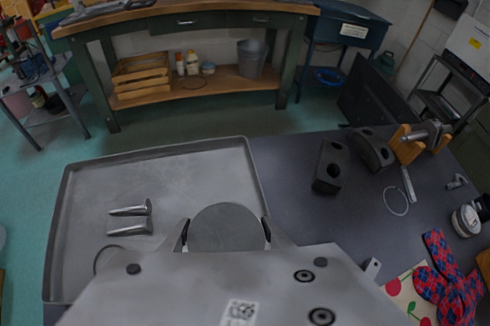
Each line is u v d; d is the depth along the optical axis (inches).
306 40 71.22
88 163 12.86
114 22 32.38
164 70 51.77
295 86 80.74
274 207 13.05
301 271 2.90
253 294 2.45
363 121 58.93
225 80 63.58
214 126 63.35
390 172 15.67
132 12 32.20
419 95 56.05
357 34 53.00
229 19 41.49
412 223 13.07
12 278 29.65
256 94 74.69
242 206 6.10
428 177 15.90
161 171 13.60
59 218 10.52
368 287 2.39
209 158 14.57
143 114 64.37
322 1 48.93
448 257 11.19
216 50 67.25
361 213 13.28
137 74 49.85
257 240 6.00
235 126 64.08
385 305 2.00
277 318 2.03
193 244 5.86
